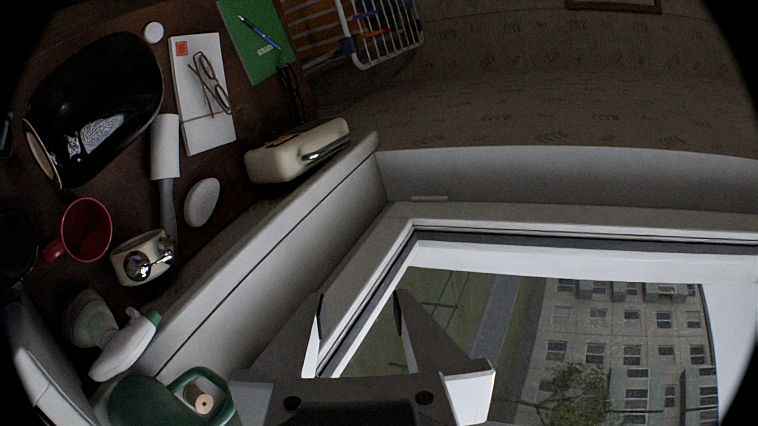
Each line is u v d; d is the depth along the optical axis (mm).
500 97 928
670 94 705
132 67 306
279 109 740
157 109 383
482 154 674
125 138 339
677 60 852
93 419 192
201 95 549
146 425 243
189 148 542
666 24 798
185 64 508
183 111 521
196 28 523
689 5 685
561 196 641
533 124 701
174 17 475
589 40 1019
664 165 492
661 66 909
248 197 684
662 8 770
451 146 699
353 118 1105
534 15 1069
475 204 685
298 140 629
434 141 746
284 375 133
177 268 577
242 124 656
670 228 456
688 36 765
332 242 670
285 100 753
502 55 1227
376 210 802
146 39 433
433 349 158
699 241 431
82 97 253
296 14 1005
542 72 1116
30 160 290
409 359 172
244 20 595
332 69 1595
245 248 493
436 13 1236
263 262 523
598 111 689
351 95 1489
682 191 493
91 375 239
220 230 659
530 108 795
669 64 883
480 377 131
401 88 1343
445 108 946
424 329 178
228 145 631
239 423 410
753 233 348
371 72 1523
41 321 274
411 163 760
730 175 409
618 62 1006
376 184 798
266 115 709
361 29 899
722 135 456
